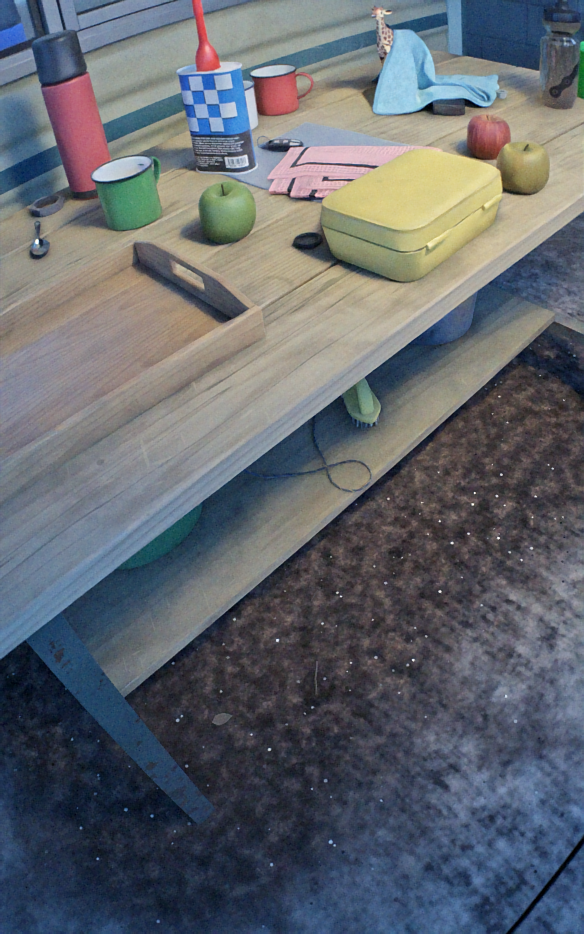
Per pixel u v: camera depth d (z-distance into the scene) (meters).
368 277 0.741
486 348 1.427
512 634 1.217
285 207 0.883
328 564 1.374
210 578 1.102
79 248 0.877
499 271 0.771
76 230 0.919
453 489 1.471
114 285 0.779
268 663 1.236
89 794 1.082
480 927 0.868
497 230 0.790
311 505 1.185
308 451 1.274
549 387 1.660
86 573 0.519
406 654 1.217
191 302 0.731
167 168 1.037
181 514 0.570
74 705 1.207
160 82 1.167
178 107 1.216
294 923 0.908
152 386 0.615
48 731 1.172
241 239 0.841
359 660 1.220
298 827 1.019
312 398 0.625
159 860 0.995
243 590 1.086
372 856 0.972
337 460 1.251
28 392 0.657
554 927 0.848
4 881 0.971
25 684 1.244
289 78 1.116
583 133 1.006
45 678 1.251
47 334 0.725
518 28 2.640
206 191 0.803
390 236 0.685
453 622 1.251
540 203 0.833
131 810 1.059
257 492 1.219
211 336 0.635
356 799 1.042
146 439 0.600
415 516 1.433
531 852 0.939
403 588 1.315
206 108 0.913
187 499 0.566
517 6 2.566
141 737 0.769
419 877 0.939
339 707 1.161
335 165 0.924
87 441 0.595
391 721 1.131
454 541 1.377
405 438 1.270
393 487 1.494
